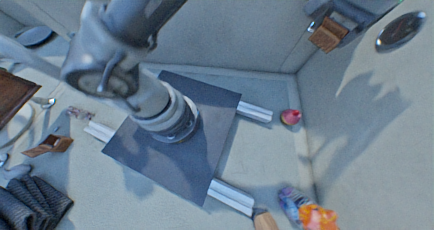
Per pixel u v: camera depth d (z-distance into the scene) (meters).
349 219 0.258
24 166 0.394
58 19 0.461
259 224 0.295
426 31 0.184
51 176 0.398
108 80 0.130
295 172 0.375
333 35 0.255
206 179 0.336
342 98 0.307
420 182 0.173
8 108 0.396
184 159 0.361
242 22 0.371
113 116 0.487
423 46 0.185
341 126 0.301
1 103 0.382
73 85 0.135
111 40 0.112
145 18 0.112
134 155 0.372
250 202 0.314
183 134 0.350
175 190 0.328
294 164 0.385
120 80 0.148
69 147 0.438
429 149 0.169
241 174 0.378
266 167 0.384
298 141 0.416
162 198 0.359
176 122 0.284
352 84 0.286
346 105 0.294
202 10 0.357
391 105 0.213
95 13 0.110
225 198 0.320
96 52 0.119
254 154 0.403
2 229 0.274
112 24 0.110
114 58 0.119
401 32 0.211
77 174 0.398
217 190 0.335
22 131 0.468
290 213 0.277
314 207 0.227
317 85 0.400
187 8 0.358
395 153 0.201
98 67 0.125
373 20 0.183
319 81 0.393
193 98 0.455
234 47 0.461
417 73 0.188
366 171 0.238
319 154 0.358
